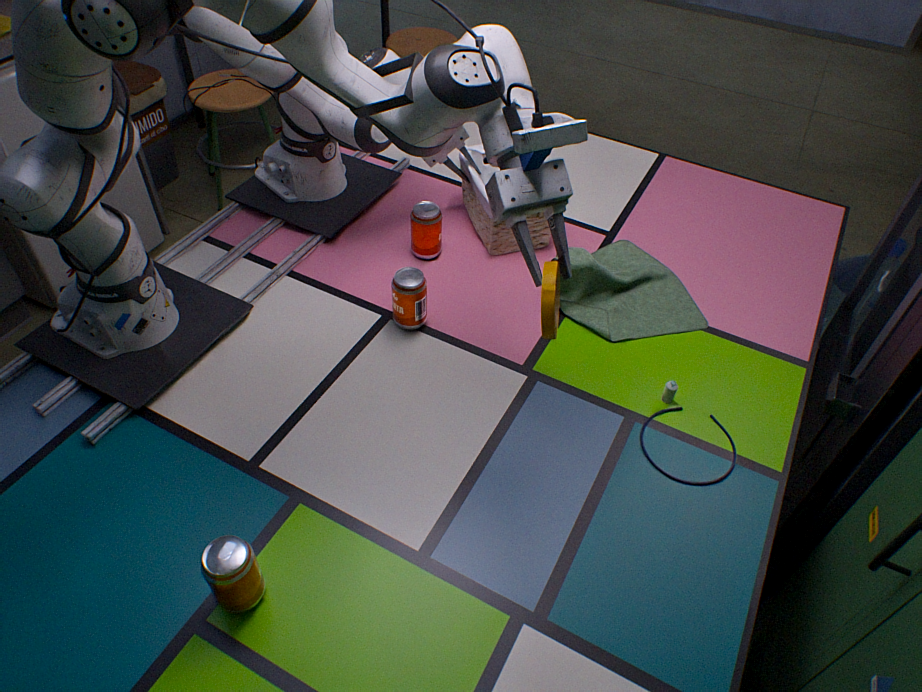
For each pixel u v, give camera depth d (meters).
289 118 1.418
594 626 0.929
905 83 4.033
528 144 0.814
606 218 1.590
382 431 1.140
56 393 1.142
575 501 1.063
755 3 4.503
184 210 2.877
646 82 3.903
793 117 3.681
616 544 1.015
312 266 1.427
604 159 1.772
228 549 0.865
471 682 0.873
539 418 1.173
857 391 1.249
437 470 1.092
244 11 0.798
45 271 2.234
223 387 1.192
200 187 2.998
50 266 2.242
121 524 1.004
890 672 0.846
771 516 1.059
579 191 1.664
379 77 0.948
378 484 1.069
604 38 4.314
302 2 0.778
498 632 0.918
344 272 1.418
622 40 4.304
